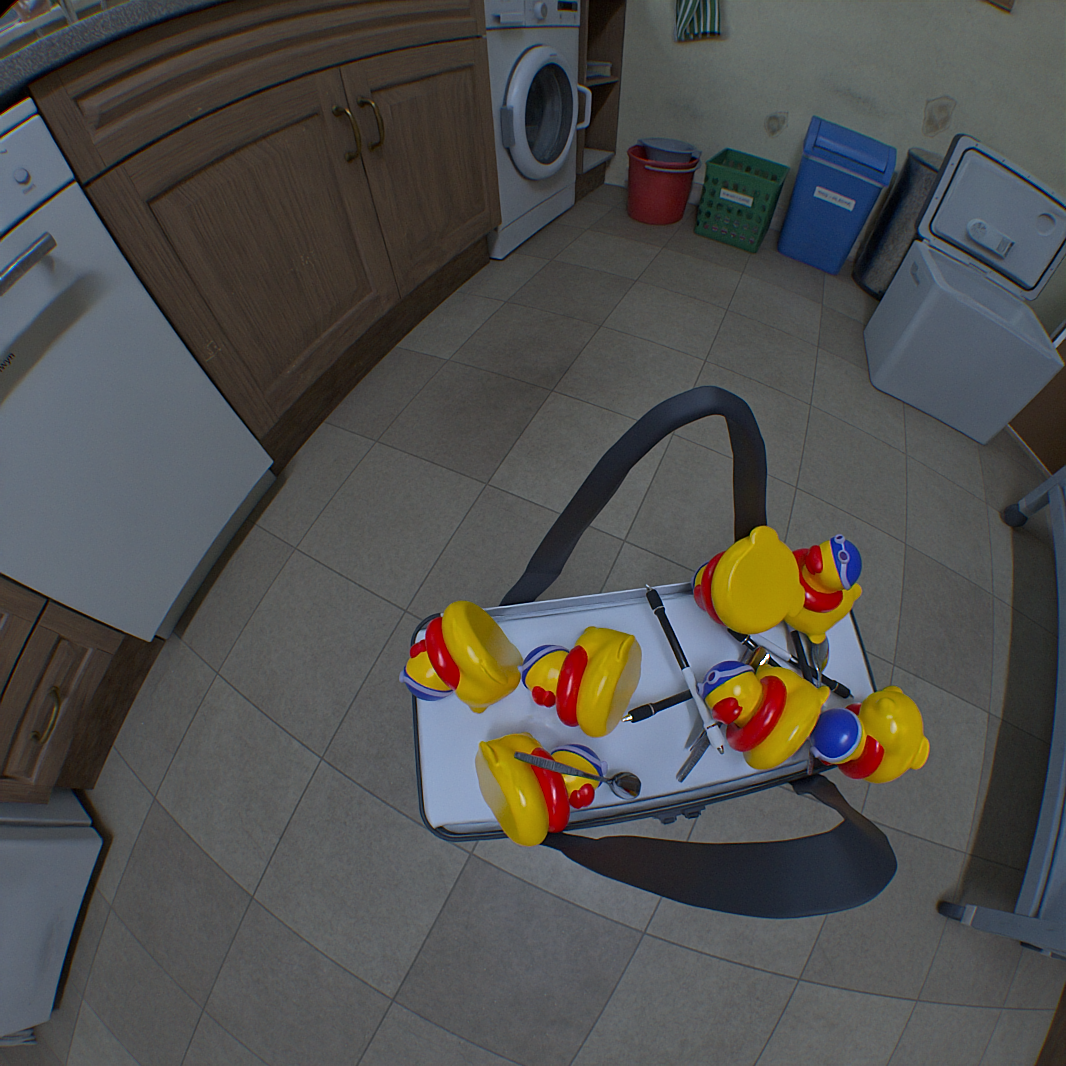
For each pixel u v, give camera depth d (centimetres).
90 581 47.4
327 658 73.0
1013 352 70.8
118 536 50.5
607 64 106.5
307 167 51.5
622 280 120.6
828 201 107.9
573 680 30.5
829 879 12.2
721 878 15.4
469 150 81.6
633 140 138.3
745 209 119.8
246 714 68.2
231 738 66.2
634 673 33.4
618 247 130.8
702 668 37.1
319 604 77.2
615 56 105.4
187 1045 39.5
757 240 128.0
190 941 49.5
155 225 35.8
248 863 57.3
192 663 71.7
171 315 45.8
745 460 25.4
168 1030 40.1
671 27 88.9
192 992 45.0
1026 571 80.4
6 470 29.8
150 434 50.1
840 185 100.7
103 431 42.2
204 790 61.9
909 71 65.9
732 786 35.8
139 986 43.0
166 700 68.3
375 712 69.4
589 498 27.3
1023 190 53.0
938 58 56.1
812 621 34.6
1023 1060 31.5
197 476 62.0
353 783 64.4
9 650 36.0
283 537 83.2
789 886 12.9
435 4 44.8
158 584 61.0
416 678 32.4
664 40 94.5
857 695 36.0
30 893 33.9
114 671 61.6
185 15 18.0
